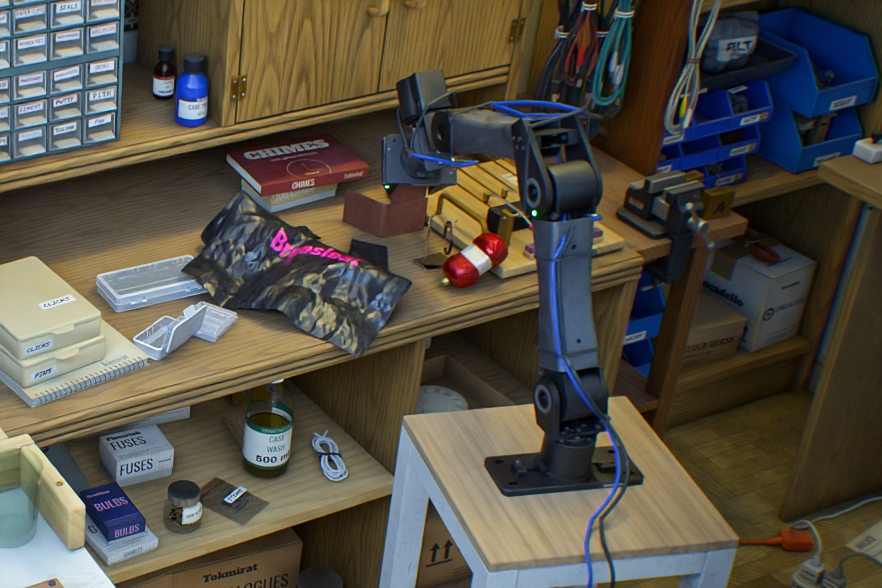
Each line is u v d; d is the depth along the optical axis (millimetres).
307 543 2955
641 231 2740
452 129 2338
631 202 2769
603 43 2751
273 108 2585
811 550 3143
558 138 2190
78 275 2547
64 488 1643
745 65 3131
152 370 2338
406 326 2460
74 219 2693
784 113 3222
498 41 2736
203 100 2537
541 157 2138
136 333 2417
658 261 2777
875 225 2876
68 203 2737
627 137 2923
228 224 2560
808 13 3303
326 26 2556
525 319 2884
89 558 1638
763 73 3102
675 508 2213
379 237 2670
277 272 2493
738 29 3099
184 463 2669
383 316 2446
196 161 2874
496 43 2736
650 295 3291
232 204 2573
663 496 2233
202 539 2514
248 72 2529
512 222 2590
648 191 2720
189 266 2499
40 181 2446
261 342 2406
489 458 2273
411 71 2680
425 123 2421
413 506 2410
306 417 2784
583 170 2145
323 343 2410
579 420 2234
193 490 2511
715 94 3089
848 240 3378
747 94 3142
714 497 3264
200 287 2502
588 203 2152
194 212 2723
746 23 3110
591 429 2217
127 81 2689
